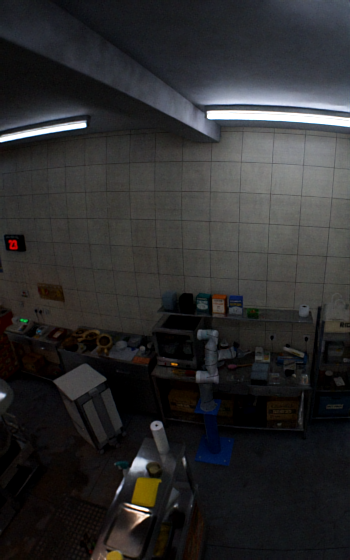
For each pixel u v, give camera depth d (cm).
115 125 218.4
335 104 160.5
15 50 39.2
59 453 205.9
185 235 281.3
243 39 81.0
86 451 221.0
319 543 171.0
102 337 275.1
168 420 294.3
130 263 287.0
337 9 60.3
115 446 235.3
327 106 166.9
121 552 69.1
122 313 303.4
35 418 236.4
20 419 225.7
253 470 244.7
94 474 198.3
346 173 270.7
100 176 259.0
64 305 298.4
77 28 54.0
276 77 119.7
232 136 256.7
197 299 282.4
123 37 69.8
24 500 141.8
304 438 290.6
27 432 213.4
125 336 307.3
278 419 297.2
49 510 144.4
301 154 264.2
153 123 154.3
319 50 88.1
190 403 287.5
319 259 293.8
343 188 274.7
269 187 271.9
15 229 267.4
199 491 211.4
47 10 41.0
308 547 167.2
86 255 282.1
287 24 70.5
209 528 175.9
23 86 88.7
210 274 294.1
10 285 287.8
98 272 288.3
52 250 278.1
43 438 215.3
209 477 229.1
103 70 72.7
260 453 267.3
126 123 214.8
